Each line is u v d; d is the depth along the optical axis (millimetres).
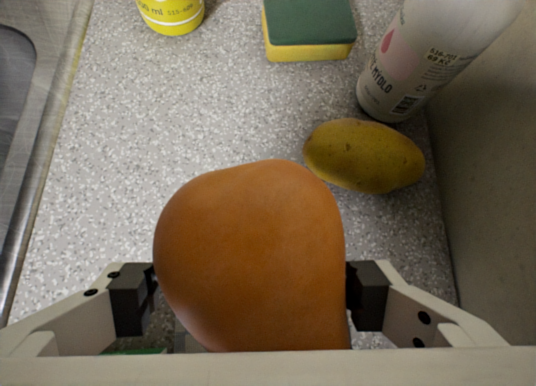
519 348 57
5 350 62
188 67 306
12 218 242
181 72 304
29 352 62
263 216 75
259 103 301
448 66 220
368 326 93
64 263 237
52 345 66
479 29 188
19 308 224
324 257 81
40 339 65
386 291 89
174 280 78
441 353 55
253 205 77
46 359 52
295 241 76
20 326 68
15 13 305
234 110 295
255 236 74
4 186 249
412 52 222
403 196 283
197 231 77
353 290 100
